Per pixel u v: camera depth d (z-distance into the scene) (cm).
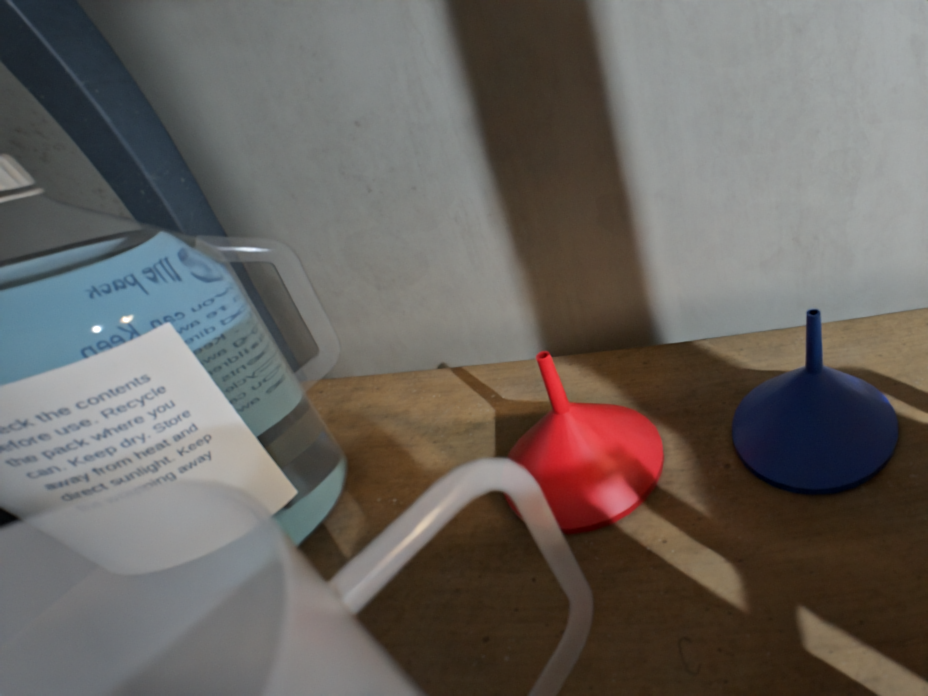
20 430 22.4
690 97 42.0
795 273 50.0
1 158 23.6
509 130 42.8
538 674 24.6
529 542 32.2
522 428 41.9
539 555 31.3
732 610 26.8
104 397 23.6
